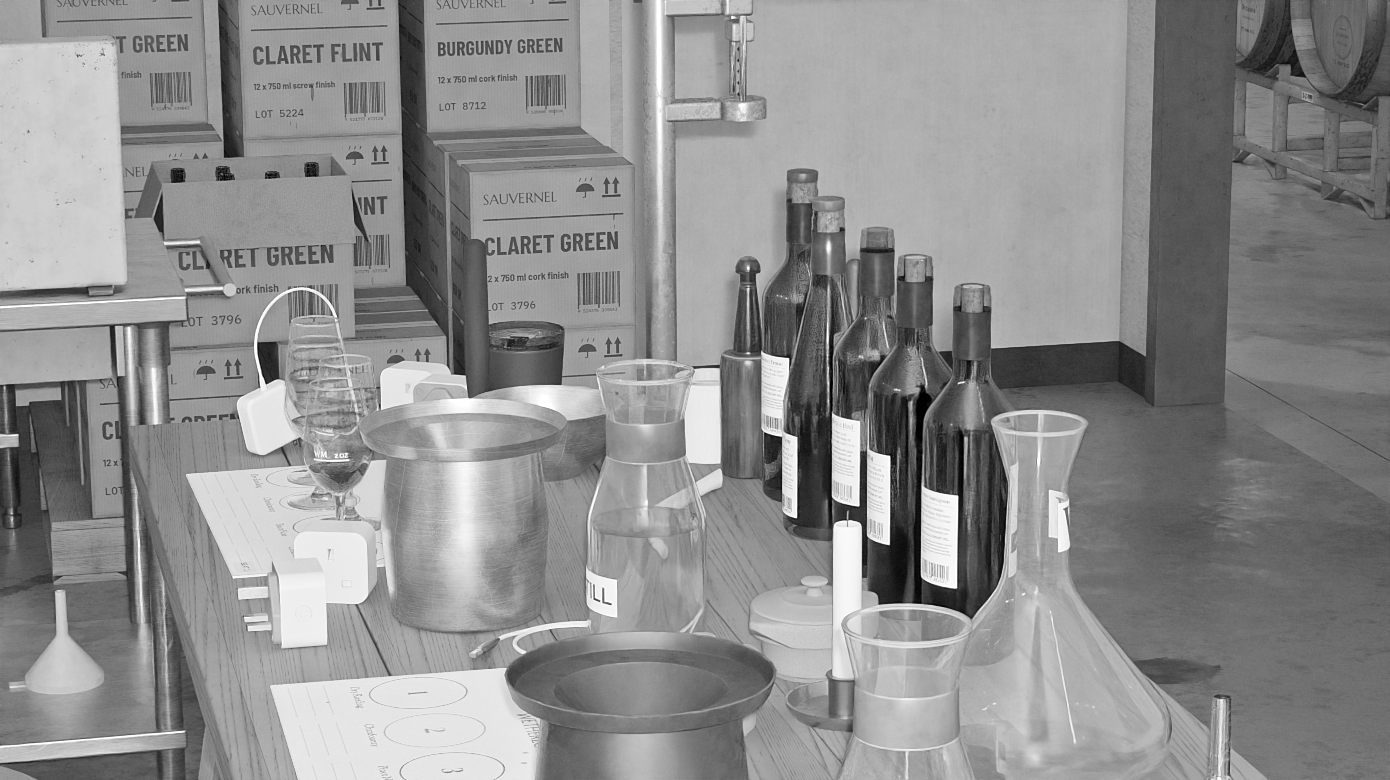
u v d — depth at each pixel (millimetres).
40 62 4632
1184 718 2482
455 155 6508
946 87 7626
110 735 4854
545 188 6355
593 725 2004
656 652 2153
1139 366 7748
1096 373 7876
